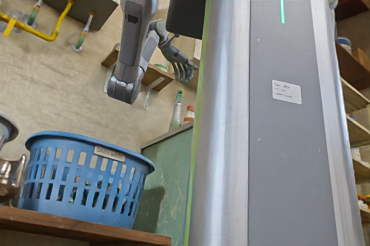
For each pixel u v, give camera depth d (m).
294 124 0.425
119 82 1.058
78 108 1.311
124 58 1.012
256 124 0.410
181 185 1.092
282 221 0.362
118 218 0.901
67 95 1.298
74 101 1.309
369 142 2.442
